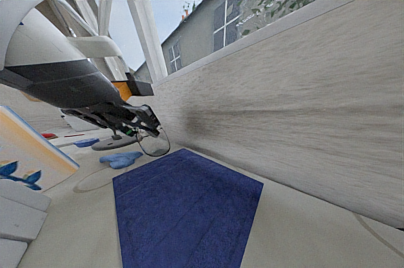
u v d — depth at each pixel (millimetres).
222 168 192
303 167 160
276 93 137
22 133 149
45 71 71
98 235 99
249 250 84
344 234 91
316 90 113
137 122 157
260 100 154
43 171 160
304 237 90
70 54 78
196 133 314
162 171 191
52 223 112
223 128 231
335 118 114
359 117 103
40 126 962
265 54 126
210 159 233
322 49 98
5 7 51
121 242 90
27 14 60
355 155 117
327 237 89
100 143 348
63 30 904
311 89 115
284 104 137
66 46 76
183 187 150
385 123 95
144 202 129
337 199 151
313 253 80
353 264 74
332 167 136
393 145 98
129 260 79
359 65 90
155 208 120
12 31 55
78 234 100
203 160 224
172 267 75
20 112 867
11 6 52
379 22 76
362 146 111
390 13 73
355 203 139
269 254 81
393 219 122
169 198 133
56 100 88
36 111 923
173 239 91
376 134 101
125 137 406
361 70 90
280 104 140
